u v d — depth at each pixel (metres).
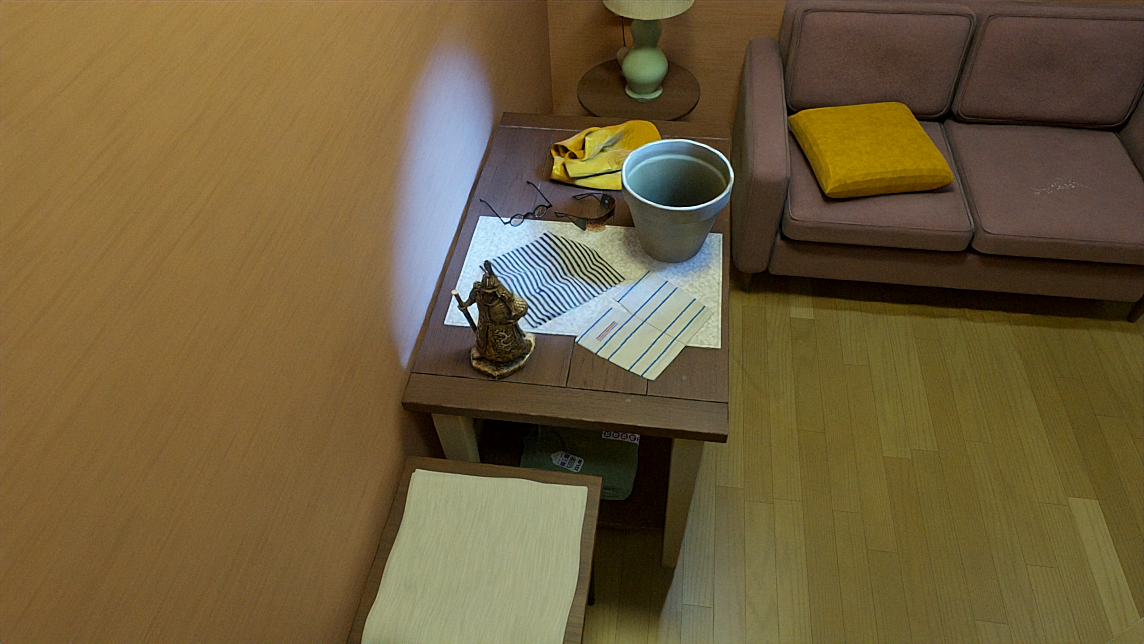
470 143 1.964
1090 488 2.187
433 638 1.338
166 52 0.781
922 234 2.342
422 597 1.397
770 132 2.379
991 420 2.349
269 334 1.033
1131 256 2.296
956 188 2.443
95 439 0.728
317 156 1.128
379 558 1.453
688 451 1.589
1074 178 2.454
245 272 0.961
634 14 2.374
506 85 2.316
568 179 1.959
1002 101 2.575
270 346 1.039
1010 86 2.546
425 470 1.577
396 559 1.447
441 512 1.511
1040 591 1.994
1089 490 2.183
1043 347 2.535
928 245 2.370
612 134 1.978
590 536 1.472
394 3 1.375
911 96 2.610
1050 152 2.552
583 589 1.402
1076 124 2.611
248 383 0.991
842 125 2.472
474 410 1.516
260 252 0.993
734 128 2.950
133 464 0.784
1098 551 2.062
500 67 2.220
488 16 2.037
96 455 0.731
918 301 2.687
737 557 2.075
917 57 2.516
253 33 0.935
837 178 2.325
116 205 0.729
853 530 2.119
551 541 1.463
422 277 1.666
